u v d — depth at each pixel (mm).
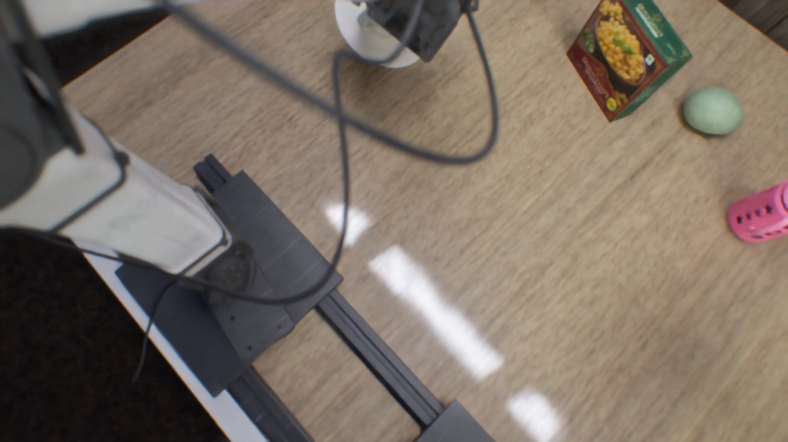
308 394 510
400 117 614
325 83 626
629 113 614
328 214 571
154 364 1245
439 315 539
